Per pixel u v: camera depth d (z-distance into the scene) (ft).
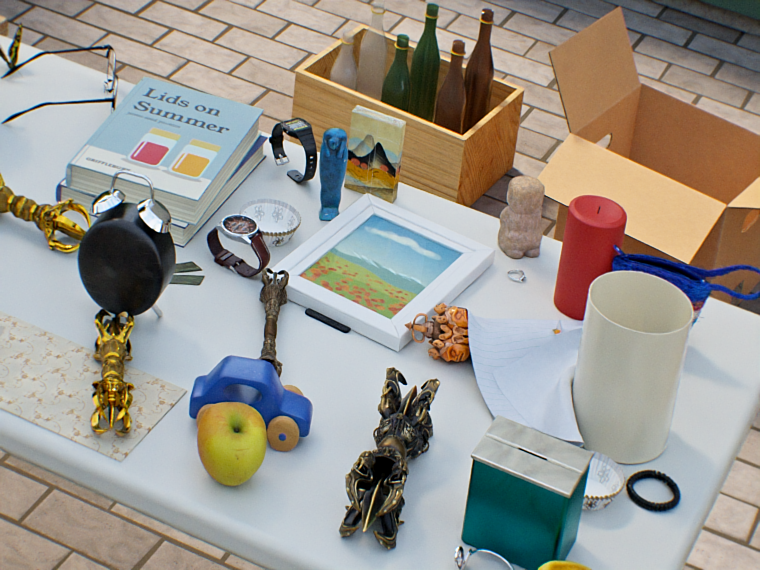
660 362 6.595
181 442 6.553
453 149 12.948
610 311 6.896
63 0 15.080
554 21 15.919
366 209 7.831
